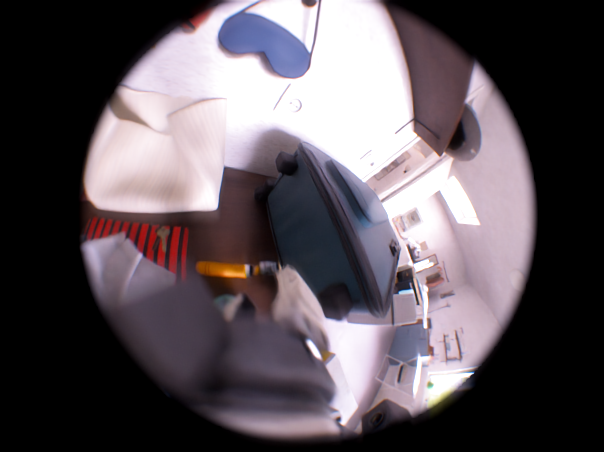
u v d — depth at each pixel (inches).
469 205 42.81
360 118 10.89
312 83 6.28
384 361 31.33
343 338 32.98
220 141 6.14
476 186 21.52
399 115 10.31
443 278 66.80
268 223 11.79
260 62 3.48
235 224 9.29
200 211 7.41
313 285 6.20
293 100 7.56
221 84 3.86
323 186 5.66
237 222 9.51
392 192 48.45
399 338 46.37
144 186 3.01
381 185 77.55
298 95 6.98
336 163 7.82
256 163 13.37
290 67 3.93
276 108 7.64
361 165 21.21
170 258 4.21
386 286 4.78
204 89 3.45
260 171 14.92
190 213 6.68
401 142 16.36
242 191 11.47
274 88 5.99
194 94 3.29
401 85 5.75
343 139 13.96
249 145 10.61
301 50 2.79
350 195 6.68
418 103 6.92
